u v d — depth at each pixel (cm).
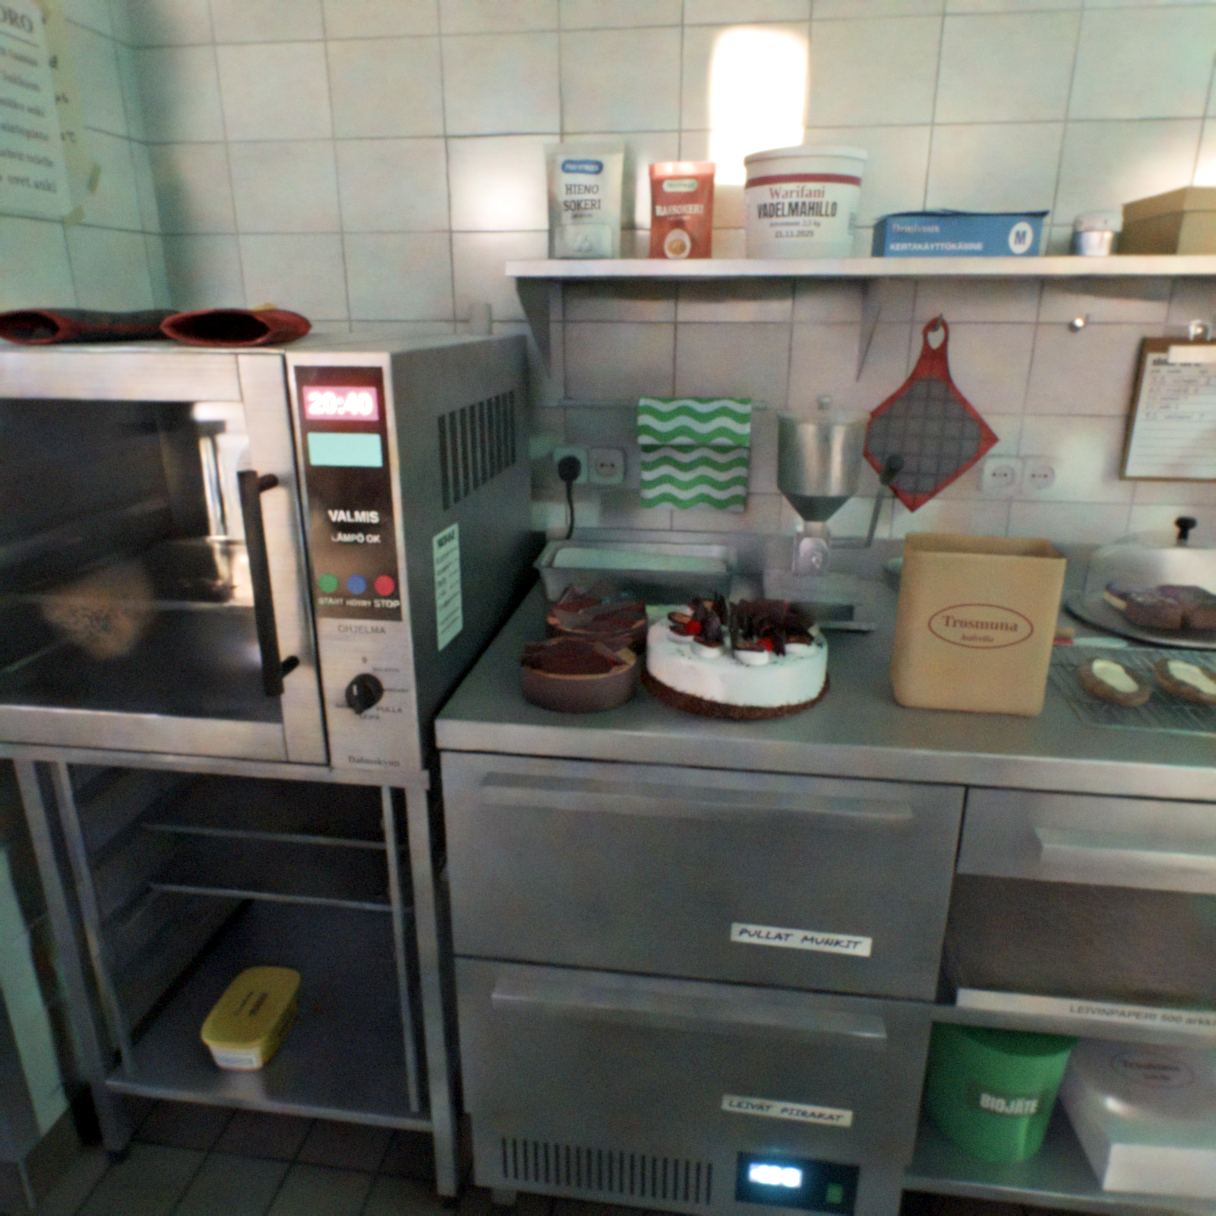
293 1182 146.8
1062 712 109.6
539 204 152.6
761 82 142.3
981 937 127.1
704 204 133.0
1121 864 98.0
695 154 146.8
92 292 146.7
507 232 154.7
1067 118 138.1
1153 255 126.7
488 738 107.4
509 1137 131.6
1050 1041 122.2
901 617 113.6
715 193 148.3
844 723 106.6
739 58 141.7
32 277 134.1
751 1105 119.9
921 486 155.1
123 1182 146.8
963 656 107.7
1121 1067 133.7
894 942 109.0
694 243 134.2
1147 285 143.7
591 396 161.5
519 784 106.5
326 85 151.4
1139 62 134.6
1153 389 145.8
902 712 109.6
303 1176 147.8
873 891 107.2
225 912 194.8
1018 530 158.5
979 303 147.9
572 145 137.2
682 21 141.4
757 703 107.5
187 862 151.5
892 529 161.5
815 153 124.3
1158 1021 113.6
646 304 155.3
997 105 138.8
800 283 150.8
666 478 159.4
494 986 119.7
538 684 109.7
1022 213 127.8
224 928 193.3
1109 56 134.9
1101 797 99.5
